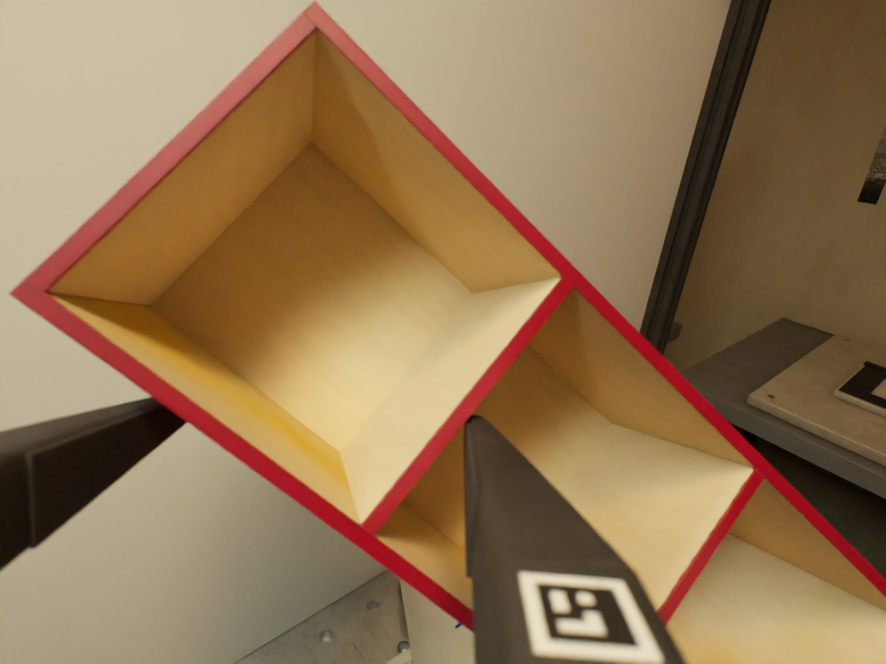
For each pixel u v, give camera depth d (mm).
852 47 1258
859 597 220
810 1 1297
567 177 506
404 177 181
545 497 96
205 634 431
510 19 391
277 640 488
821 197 1367
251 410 171
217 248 211
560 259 158
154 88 266
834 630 219
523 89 426
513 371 248
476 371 159
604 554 76
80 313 127
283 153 199
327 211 223
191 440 355
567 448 257
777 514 204
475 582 93
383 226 229
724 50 583
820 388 1086
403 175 180
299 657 476
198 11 266
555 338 213
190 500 373
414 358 235
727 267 1581
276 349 219
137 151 272
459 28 366
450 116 390
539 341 232
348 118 172
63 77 243
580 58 455
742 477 182
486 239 176
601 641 58
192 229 176
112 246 133
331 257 224
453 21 361
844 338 1337
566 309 179
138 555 363
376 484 157
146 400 147
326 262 223
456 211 174
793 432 971
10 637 329
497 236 168
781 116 1393
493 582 70
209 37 273
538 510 90
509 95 419
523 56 413
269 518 427
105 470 124
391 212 225
